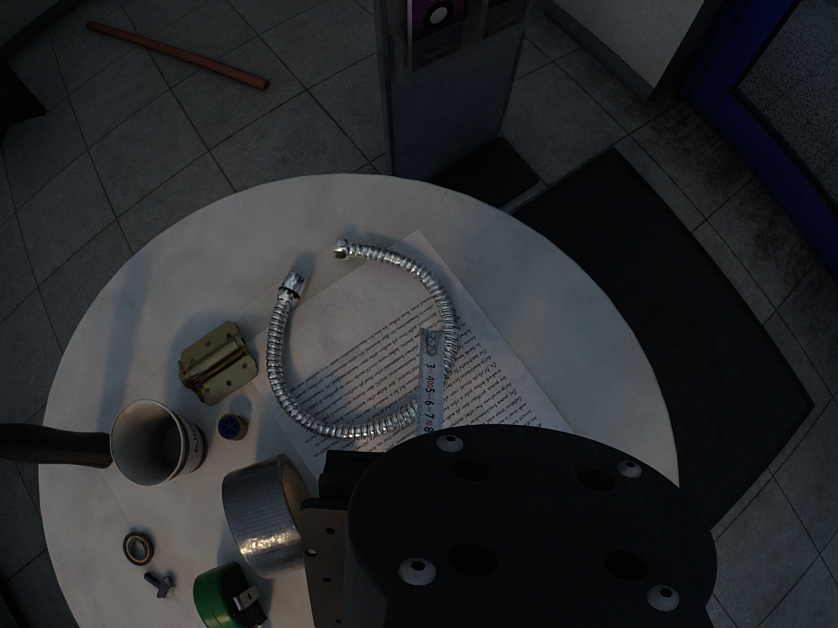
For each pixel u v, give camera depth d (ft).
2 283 4.061
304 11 4.970
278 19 4.934
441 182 4.358
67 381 1.504
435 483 0.276
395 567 0.212
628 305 4.190
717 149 4.685
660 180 4.540
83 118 4.575
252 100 4.623
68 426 1.465
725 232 4.435
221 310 1.591
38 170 4.402
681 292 4.240
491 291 1.636
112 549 1.369
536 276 1.654
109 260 4.158
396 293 1.621
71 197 4.319
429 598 0.196
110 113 4.588
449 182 4.361
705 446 3.903
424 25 2.466
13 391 3.795
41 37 4.979
